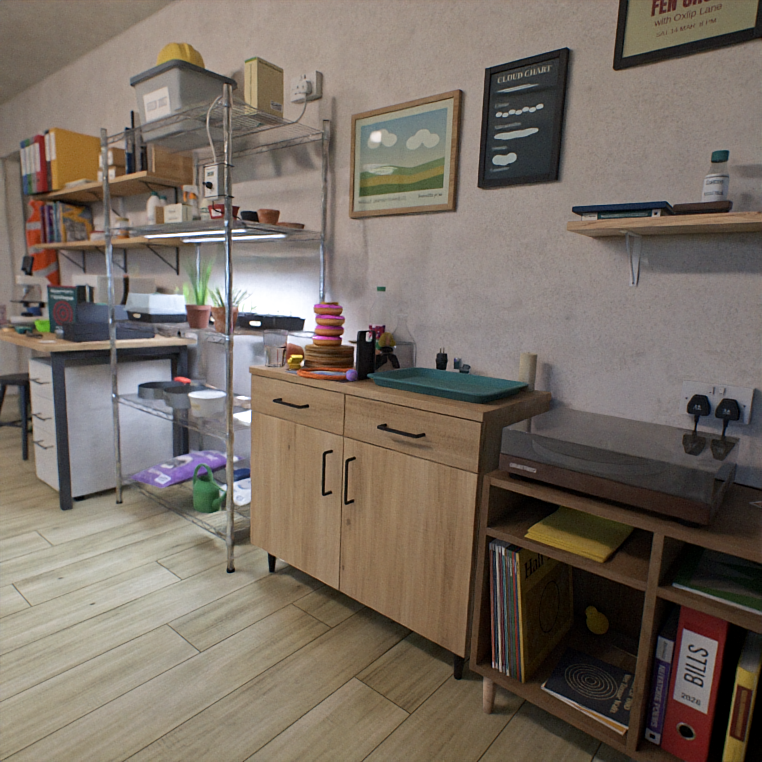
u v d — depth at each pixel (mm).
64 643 1530
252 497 1893
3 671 1412
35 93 3840
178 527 2282
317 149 2097
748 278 1246
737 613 941
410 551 1445
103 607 1705
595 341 1485
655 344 1388
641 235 1374
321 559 1685
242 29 2314
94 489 2546
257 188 2356
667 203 1220
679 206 1200
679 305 1343
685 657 1039
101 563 1968
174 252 2851
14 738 1209
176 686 1384
